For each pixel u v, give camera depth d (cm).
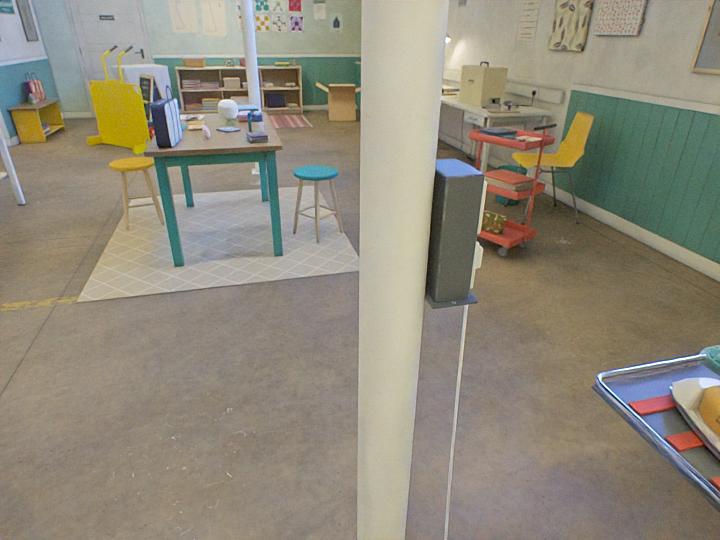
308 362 216.4
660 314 255.5
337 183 470.4
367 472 92.1
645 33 322.7
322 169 334.8
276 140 291.4
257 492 155.4
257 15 803.7
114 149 596.5
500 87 439.9
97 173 496.9
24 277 288.4
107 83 573.9
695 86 292.1
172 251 295.8
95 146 610.9
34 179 475.6
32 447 171.4
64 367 212.0
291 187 455.7
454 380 206.0
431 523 146.0
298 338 233.2
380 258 69.9
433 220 72.2
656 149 323.1
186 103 834.7
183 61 782.1
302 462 166.3
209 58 813.7
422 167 63.9
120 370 210.4
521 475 162.1
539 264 309.4
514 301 266.7
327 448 172.0
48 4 726.9
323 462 166.4
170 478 160.0
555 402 194.2
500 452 170.9
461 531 143.8
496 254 322.9
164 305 260.3
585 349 226.8
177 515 147.8
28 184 460.2
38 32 733.4
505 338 234.5
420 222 67.9
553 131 427.0
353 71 882.8
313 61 857.6
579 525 145.8
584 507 151.3
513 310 258.1
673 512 149.9
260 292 273.9
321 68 866.4
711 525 146.1
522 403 193.5
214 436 176.7
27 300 264.0
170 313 253.0
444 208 68.0
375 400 82.6
